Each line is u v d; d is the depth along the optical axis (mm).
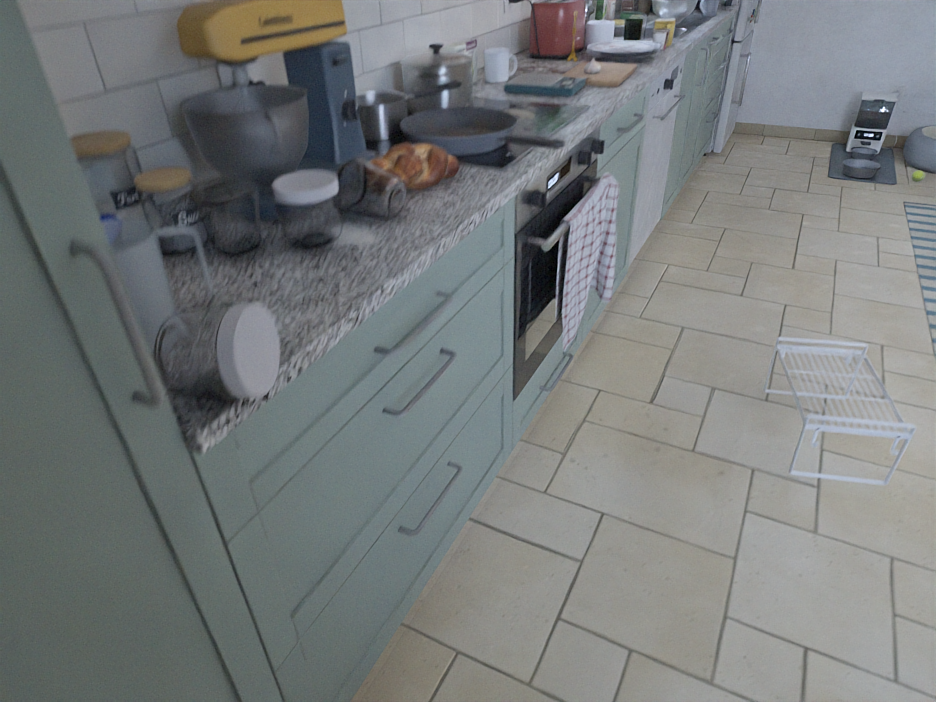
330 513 1005
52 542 583
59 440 566
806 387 2133
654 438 1952
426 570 1411
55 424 559
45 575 584
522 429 1820
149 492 662
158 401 598
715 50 3361
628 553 1603
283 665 973
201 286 960
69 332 550
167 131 1243
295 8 1121
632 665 1362
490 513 1727
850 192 3579
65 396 561
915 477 1781
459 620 1465
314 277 971
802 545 1604
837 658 1361
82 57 1068
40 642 596
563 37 2365
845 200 3484
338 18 1221
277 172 1152
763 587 1508
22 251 500
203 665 815
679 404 2083
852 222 3237
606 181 1763
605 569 1566
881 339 2354
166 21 1187
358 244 1067
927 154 3737
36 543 569
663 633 1421
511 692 1324
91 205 534
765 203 3489
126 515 651
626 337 2426
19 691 589
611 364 2284
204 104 1189
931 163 3733
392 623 1311
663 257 2982
